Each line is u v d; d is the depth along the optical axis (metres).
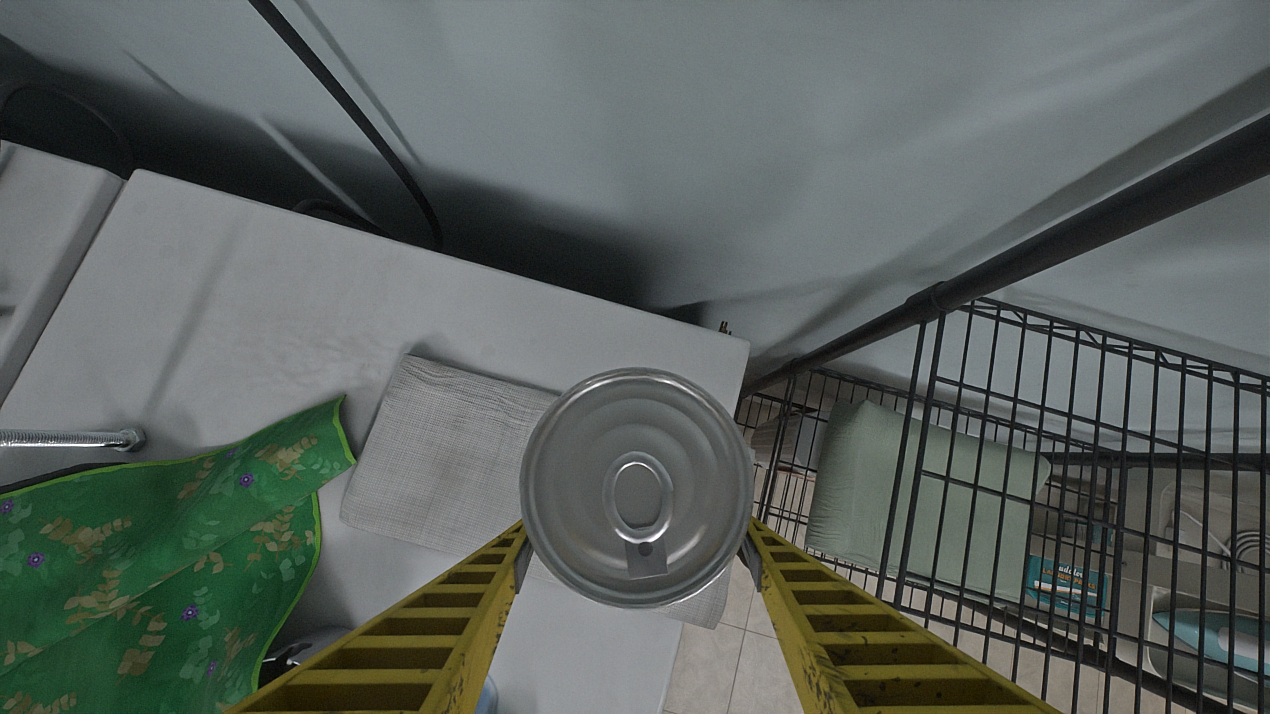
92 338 0.390
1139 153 0.276
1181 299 0.396
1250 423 0.596
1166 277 0.374
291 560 0.359
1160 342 0.470
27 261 0.401
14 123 0.815
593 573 0.125
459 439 0.377
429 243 0.818
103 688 0.309
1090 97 0.253
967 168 0.323
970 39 0.241
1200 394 0.556
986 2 0.223
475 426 0.379
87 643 0.314
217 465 0.361
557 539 0.127
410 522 0.361
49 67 0.566
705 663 1.133
